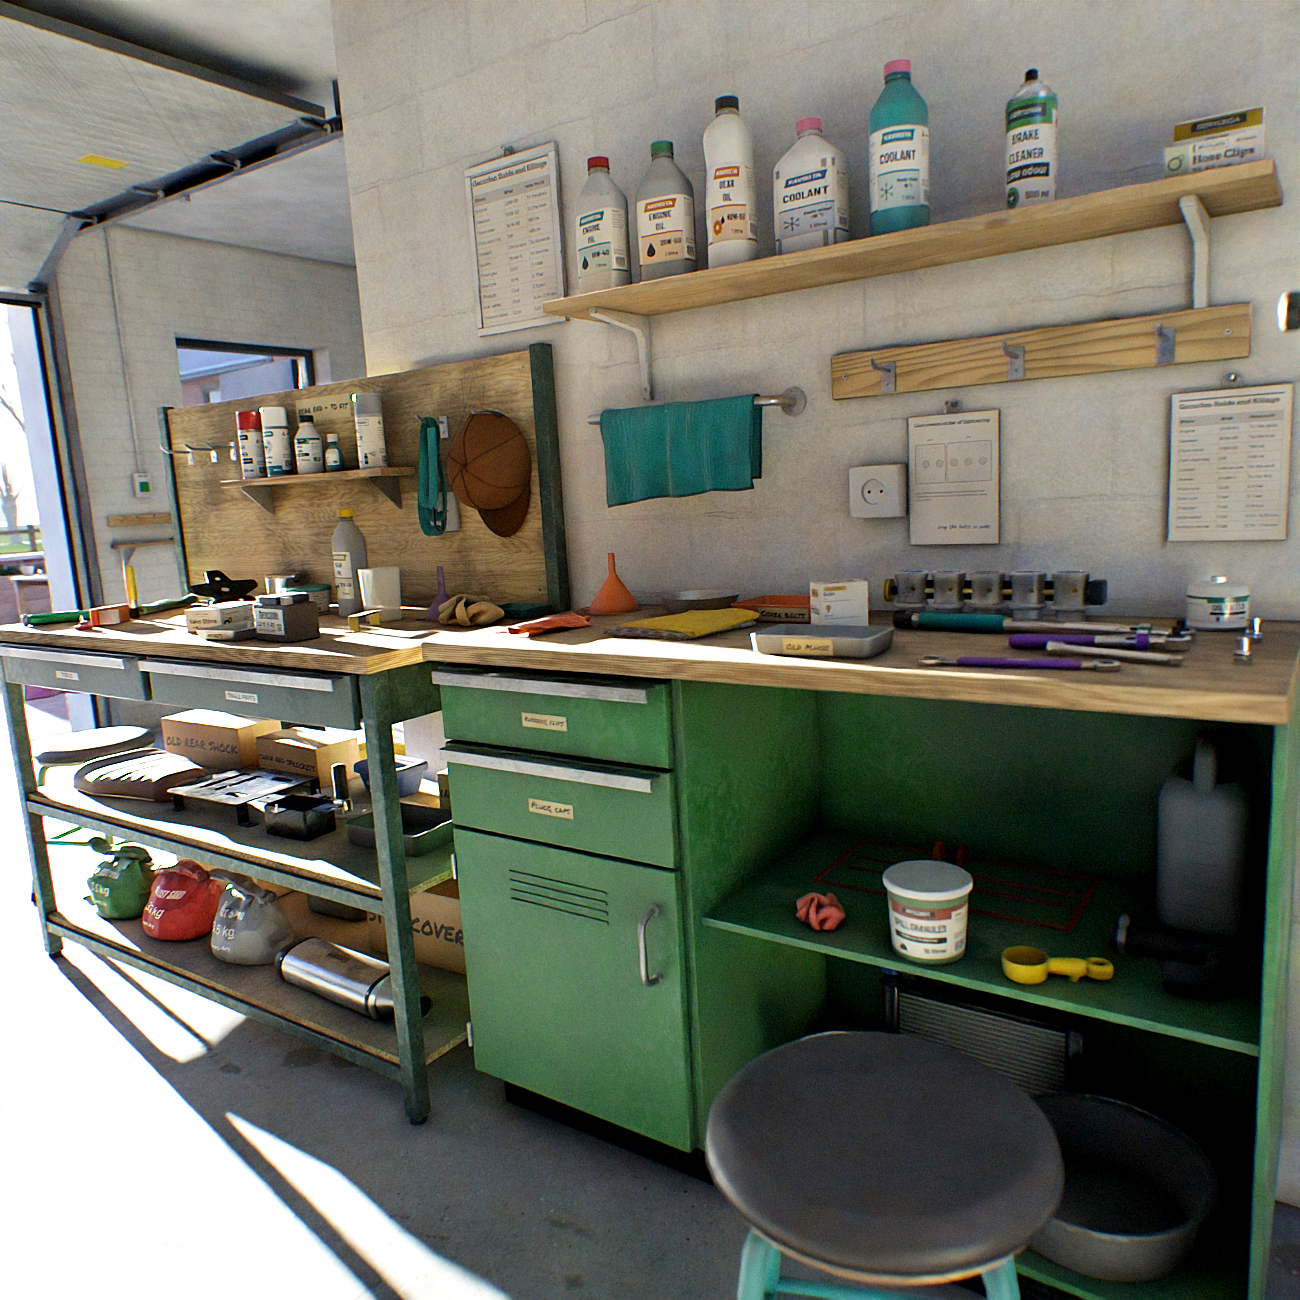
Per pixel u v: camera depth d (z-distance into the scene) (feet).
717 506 6.059
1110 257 4.645
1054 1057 4.910
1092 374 4.770
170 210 15.821
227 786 8.056
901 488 5.298
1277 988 3.555
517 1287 4.648
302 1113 6.072
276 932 7.243
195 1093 6.345
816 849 5.657
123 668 6.711
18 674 7.812
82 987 7.865
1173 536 4.656
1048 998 3.953
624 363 6.268
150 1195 5.420
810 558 5.766
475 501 6.613
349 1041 6.172
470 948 5.680
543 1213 5.115
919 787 5.592
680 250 5.492
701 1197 5.164
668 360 6.083
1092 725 5.012
